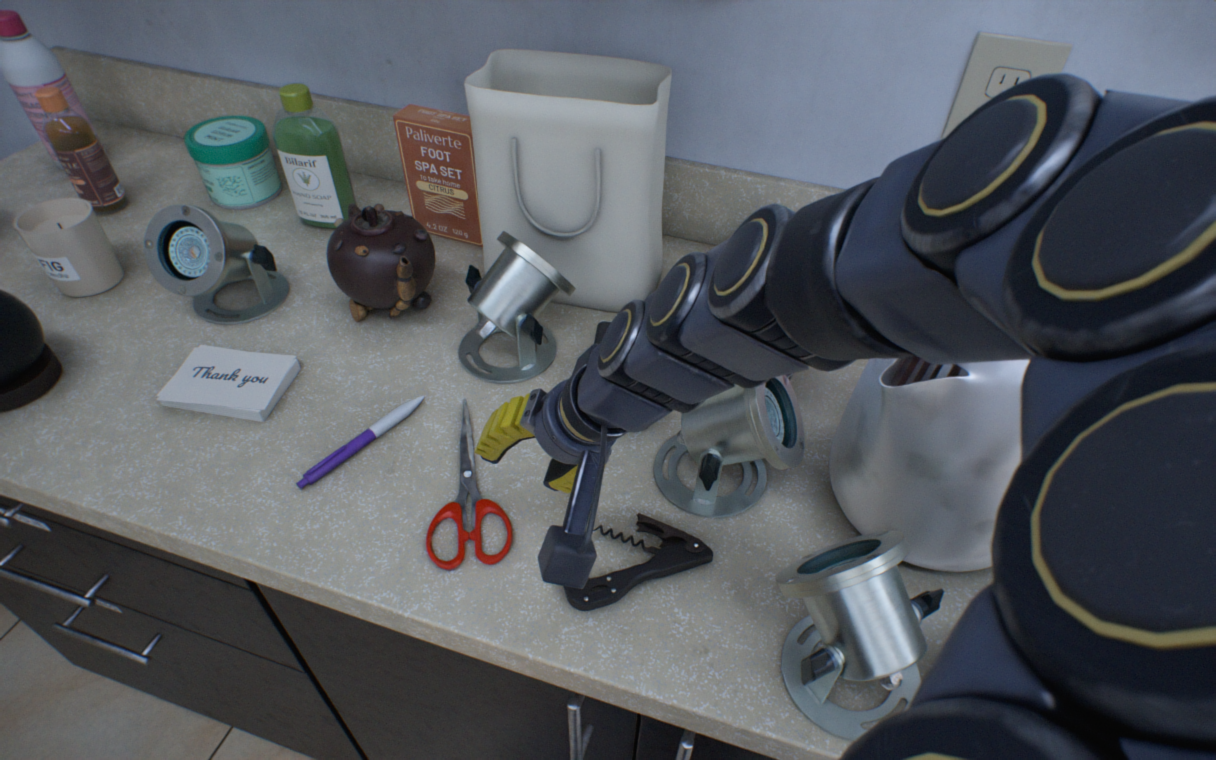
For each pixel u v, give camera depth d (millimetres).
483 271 877
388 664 785
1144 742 82
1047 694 94
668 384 353
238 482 654
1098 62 680
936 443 512
